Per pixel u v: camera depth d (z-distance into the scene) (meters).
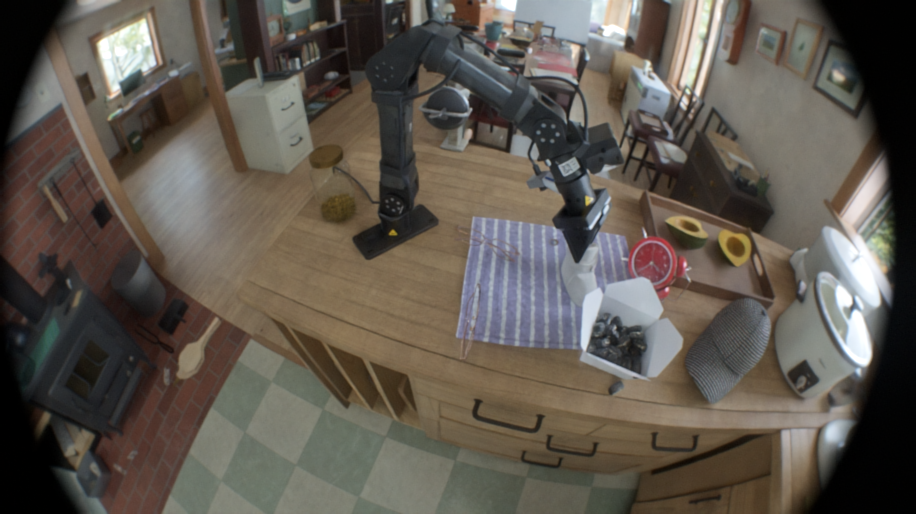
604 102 3.669
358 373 0.980
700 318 0.576
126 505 0.671
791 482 0.252
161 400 1.165
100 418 0.800
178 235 2.007
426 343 0.565
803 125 0.779
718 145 1.414
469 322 0.590
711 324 0.515
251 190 2.342
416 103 3.321
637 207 0.824
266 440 1.152
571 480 1.067
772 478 0.296
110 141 2.835
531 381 0.515
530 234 0.738
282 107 2.151
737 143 1.491
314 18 2.787
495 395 0.503
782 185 1.004
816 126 0.679
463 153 0.966
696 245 0.661
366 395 1.096
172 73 3.413
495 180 0.878
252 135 2.265
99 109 2.423
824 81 0.553
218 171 2.572
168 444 1.010
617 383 0.486
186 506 0.811
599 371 0.519
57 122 0.706
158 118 3.596
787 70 0.823
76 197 0.975
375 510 0.995
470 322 0.590
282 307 0.604
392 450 1.186
